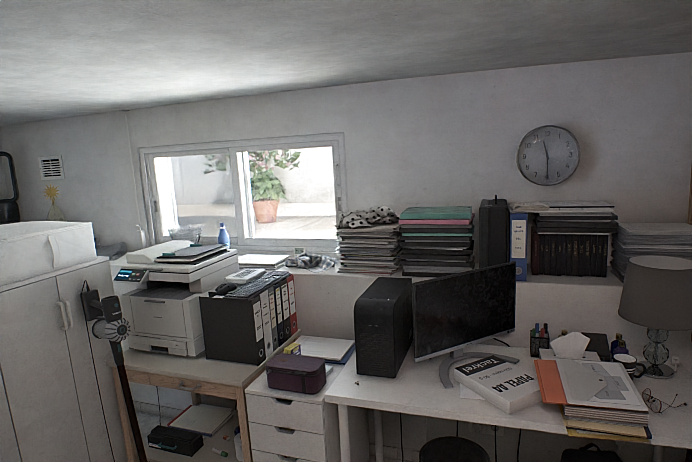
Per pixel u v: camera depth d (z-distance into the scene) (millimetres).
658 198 2099
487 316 1933
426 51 1748
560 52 1874
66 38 1271
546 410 1558
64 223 2078
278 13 1183
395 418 2372
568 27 1465
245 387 1933
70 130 3243
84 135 3206
